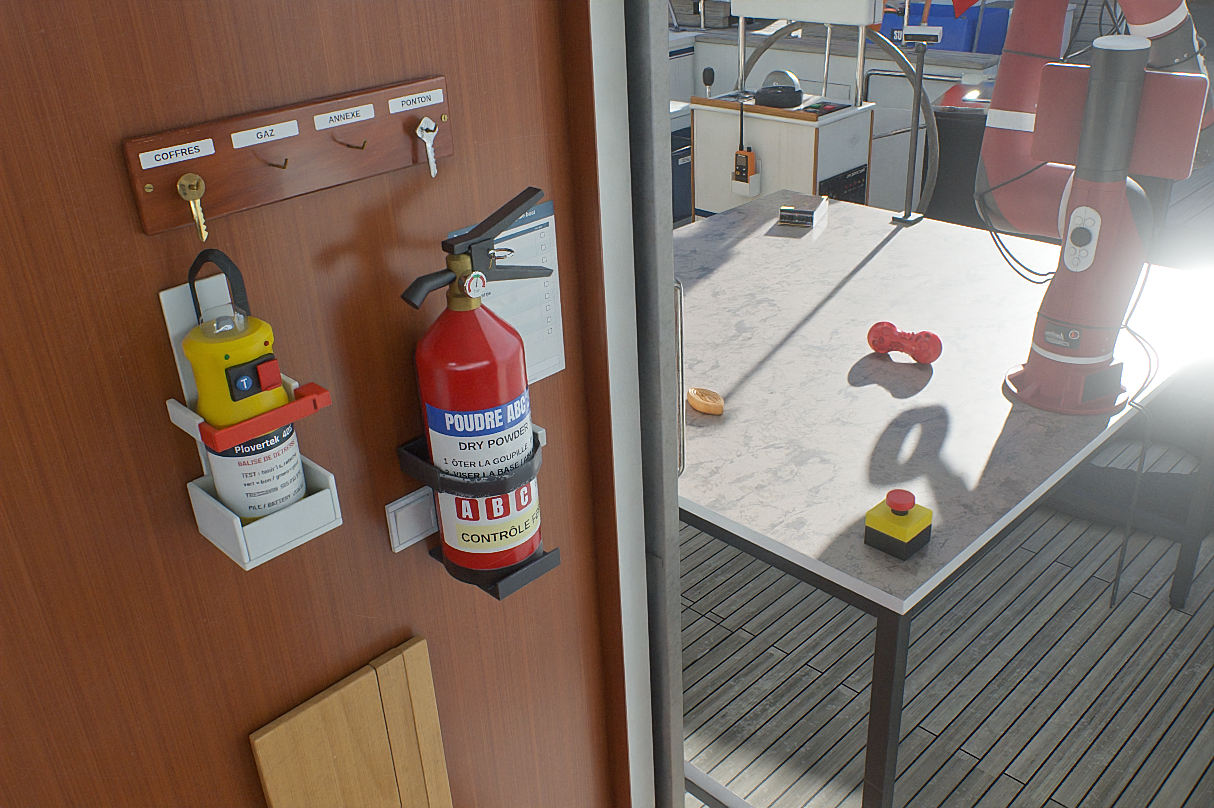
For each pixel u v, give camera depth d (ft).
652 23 3.749
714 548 9.830
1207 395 11.980
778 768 7.451
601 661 5.026
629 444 4.484
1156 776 7.224
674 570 4.851
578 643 4.858
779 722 7.841
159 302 3.010
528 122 3.761
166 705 3.414
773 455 5.834
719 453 5.883
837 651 8.497
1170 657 8.248
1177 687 7.958
